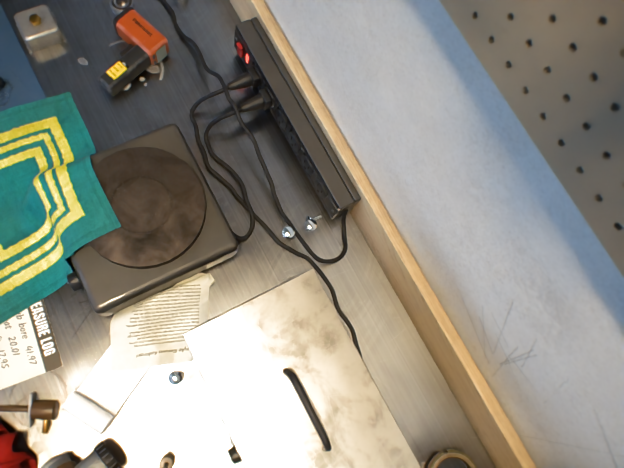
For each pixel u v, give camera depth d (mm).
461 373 681
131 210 671
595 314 441
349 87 661
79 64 802
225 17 857
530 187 445
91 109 785
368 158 700
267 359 518
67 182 677
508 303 550
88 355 691
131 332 682
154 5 847
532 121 382
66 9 826
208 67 828
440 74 488
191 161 717
